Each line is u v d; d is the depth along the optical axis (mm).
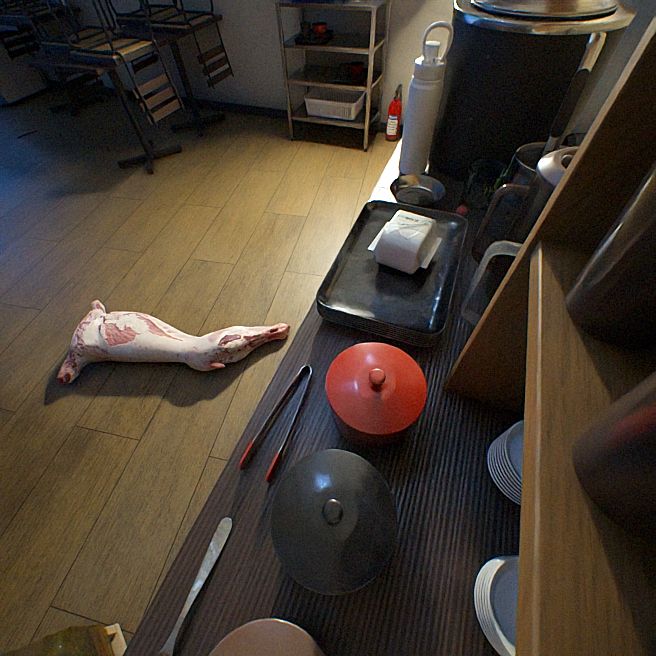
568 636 127
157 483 1274
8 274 2017
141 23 2556
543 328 213
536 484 160
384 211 714
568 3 571
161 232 2216
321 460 357
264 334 1581
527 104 649
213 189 2514
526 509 162
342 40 2401
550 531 148
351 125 2656
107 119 3371
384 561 304
